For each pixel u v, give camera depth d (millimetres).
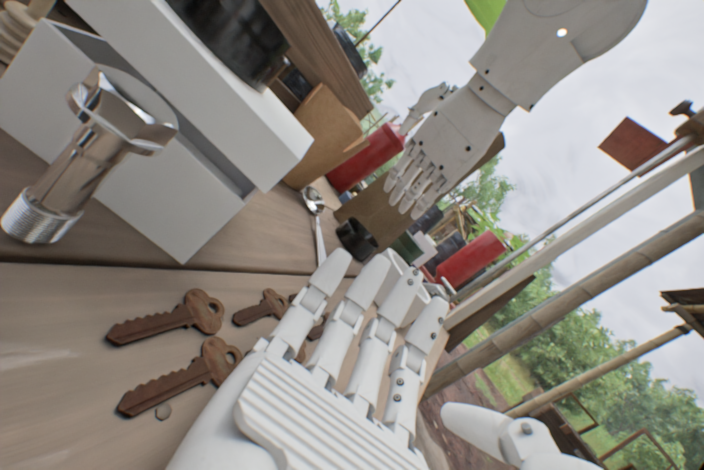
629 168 694
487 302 598
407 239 625
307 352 186
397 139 630
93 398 88
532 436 91
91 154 88
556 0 202
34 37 110
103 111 80
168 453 93
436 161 324
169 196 136
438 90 332
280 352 109
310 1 306
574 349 12134
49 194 92
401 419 116
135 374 100
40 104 119
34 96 118
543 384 12305
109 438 85
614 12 203
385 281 361
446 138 308
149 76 114
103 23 107
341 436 68
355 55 433
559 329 12426
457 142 299
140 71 114
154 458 90
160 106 94
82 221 122
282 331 116
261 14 128
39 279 97
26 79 115
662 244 1631
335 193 651
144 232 142
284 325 120
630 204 531
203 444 54
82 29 230
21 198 93
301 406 69
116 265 126
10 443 70
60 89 117
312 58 362
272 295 193
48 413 79
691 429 25006
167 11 114
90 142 86
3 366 78
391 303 150
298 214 352
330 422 71
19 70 114
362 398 114
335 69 395
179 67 114
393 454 76
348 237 413
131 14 107
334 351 122
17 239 97
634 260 1666
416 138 338
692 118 473
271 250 238
